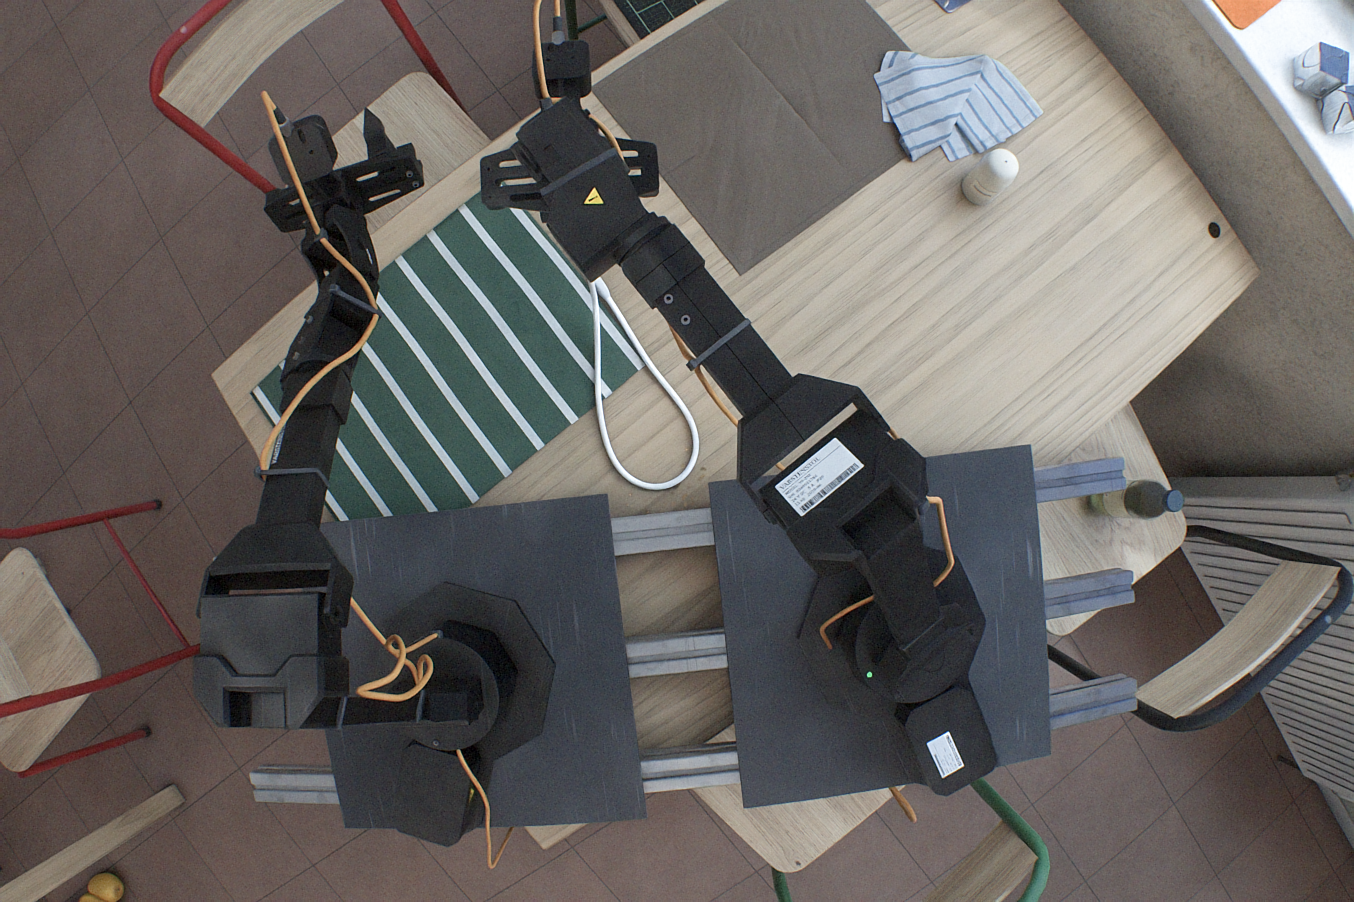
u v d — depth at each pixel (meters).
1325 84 0.701
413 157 0.640
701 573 0.888
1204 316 0.900
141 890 1.601
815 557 0.465
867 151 0.905
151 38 1.683
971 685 0.837
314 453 0.502
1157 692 0.922
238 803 1.612
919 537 0.489
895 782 0.833
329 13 1.682
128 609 1.629
